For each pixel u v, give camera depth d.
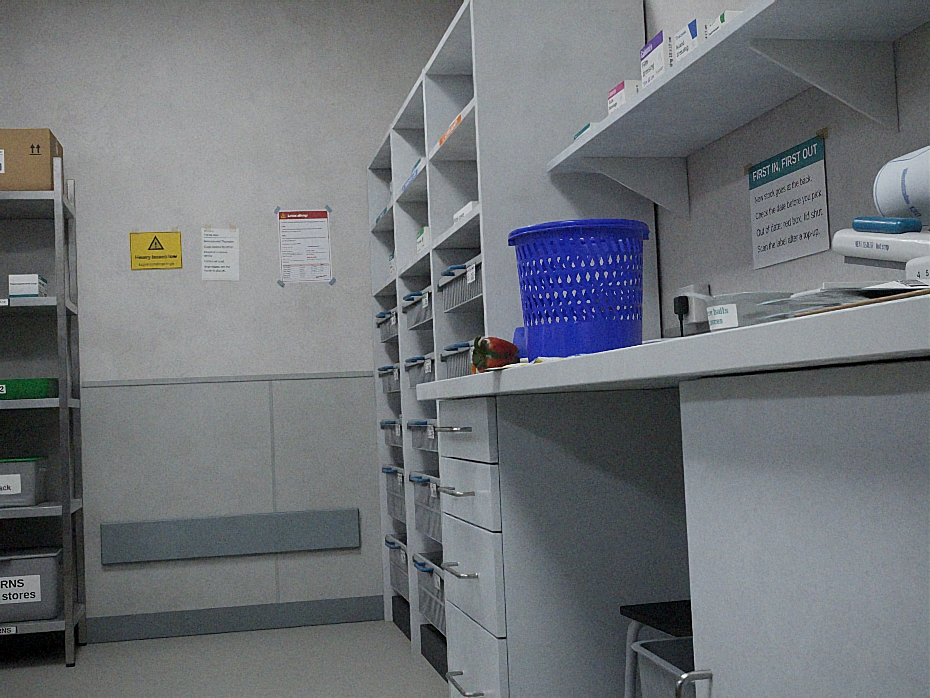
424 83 3.490
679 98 2.185
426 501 3.822
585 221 2.072
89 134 4.631
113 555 4.527
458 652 2.588
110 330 4.601
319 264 4.785
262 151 4.768
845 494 0.969
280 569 4.678
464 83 3.515
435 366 3.458
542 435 2.258
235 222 4.727
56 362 4.552
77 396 4.522
